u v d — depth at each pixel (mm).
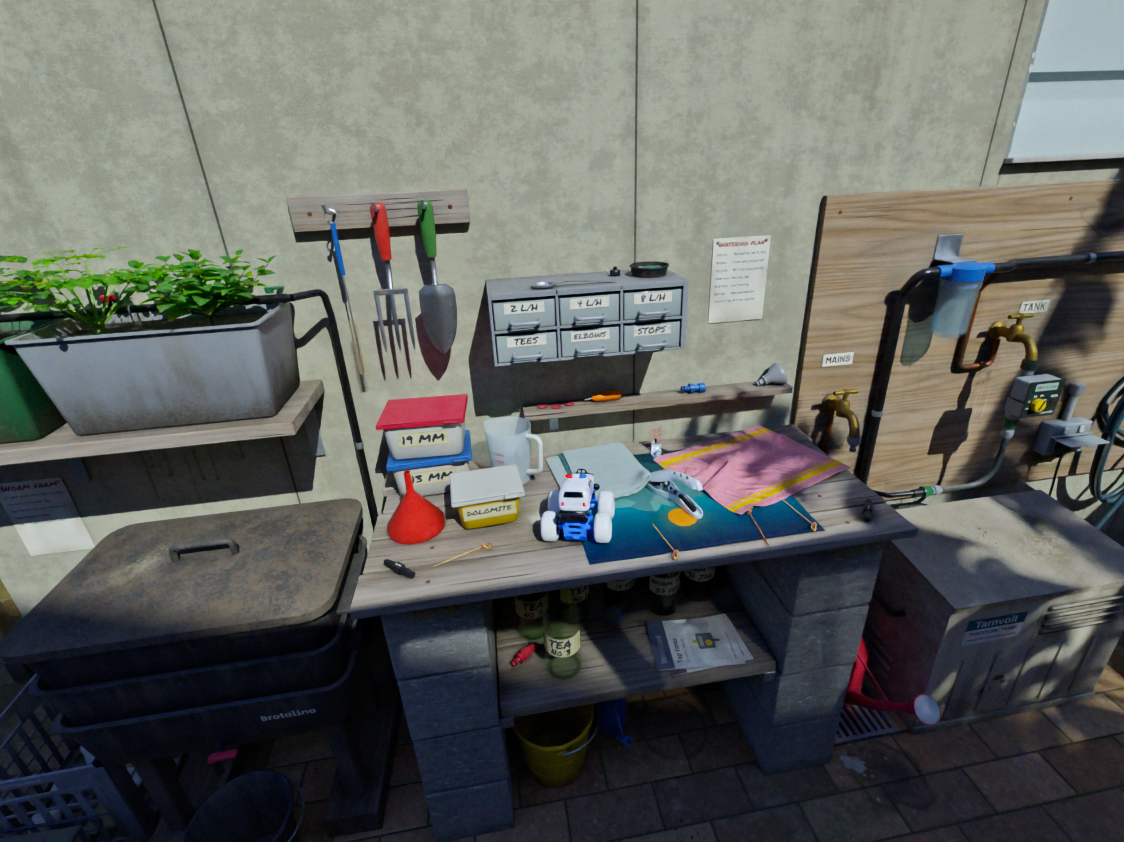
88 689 1035
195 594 1075
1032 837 1291
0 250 1099
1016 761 1452
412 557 1076
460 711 1159
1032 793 1379
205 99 1054
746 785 1425
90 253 1044
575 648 1244
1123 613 1466
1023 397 1431
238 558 1171
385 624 1034
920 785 1408
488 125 1150
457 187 1188
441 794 1258
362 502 1459
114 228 1116
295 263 1197
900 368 1542
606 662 1312
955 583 1391
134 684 1059
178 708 1114
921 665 1468
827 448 1587
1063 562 1441
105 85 1021
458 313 1298
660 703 1649
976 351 1561
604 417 1474
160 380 1031
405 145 1140
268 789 1313
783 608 1243
